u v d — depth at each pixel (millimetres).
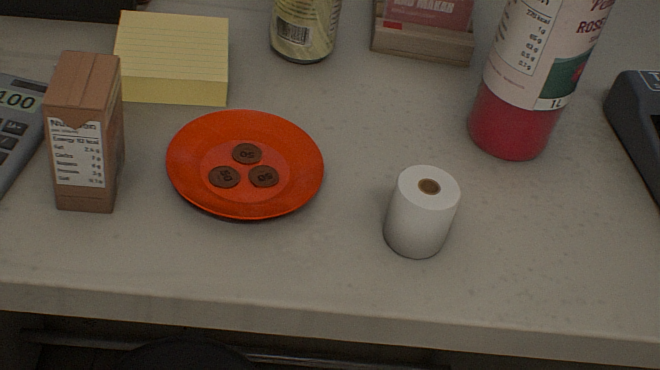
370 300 567
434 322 565
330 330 573
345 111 721
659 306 604
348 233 611
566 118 765
